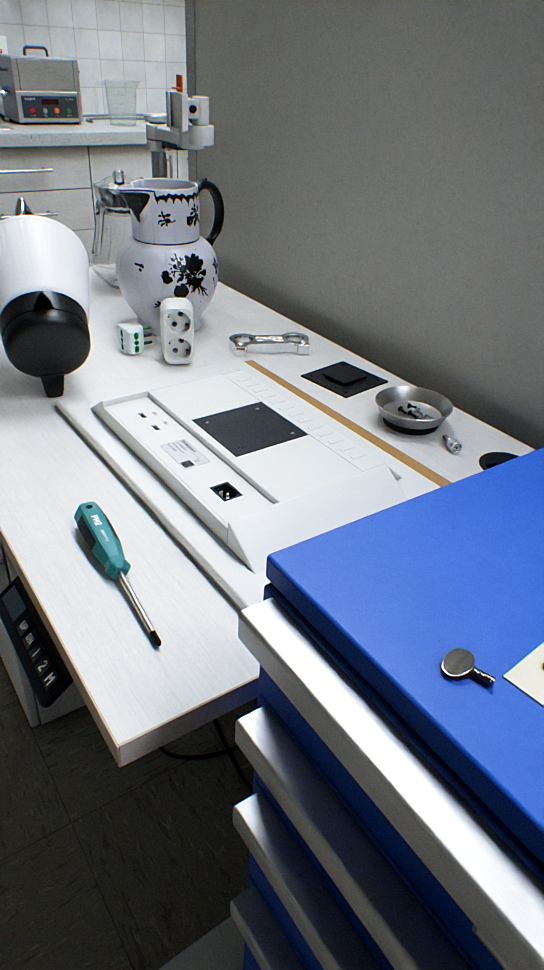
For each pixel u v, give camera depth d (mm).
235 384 911
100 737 1340
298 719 452
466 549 445
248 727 476
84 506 689
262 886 612
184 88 3018
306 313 1319
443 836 307
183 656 564
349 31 1034
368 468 742
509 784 302
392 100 1000
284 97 1201
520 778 305
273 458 751
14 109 2393
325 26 1073
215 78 1361
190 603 618
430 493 500
